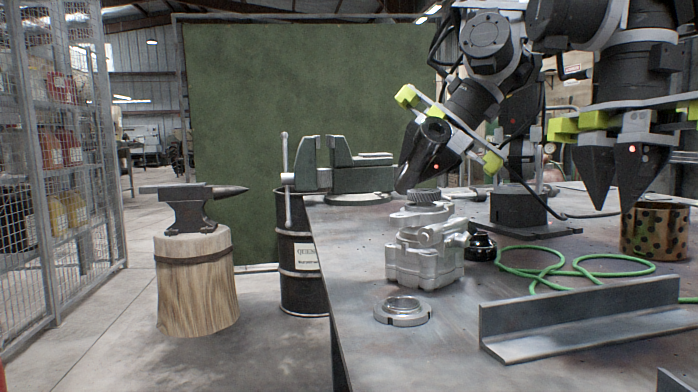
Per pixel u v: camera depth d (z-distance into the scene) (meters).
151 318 2.755
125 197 8.369
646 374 0.352
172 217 6.142
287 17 2.994
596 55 4.303
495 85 0.579
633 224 0.643
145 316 2.790
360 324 0.456
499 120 0.808
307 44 3.042
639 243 0.639
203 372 2.106
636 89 0.391
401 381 0.351
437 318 0.464
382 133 3.197
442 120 0.547
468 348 0.400
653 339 0.407
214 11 16.299
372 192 1.205
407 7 9.782
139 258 4.126
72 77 3.342
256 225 3.162
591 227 0.841
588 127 0.426
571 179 2.743
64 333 2.596
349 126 3.159
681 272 0.580
